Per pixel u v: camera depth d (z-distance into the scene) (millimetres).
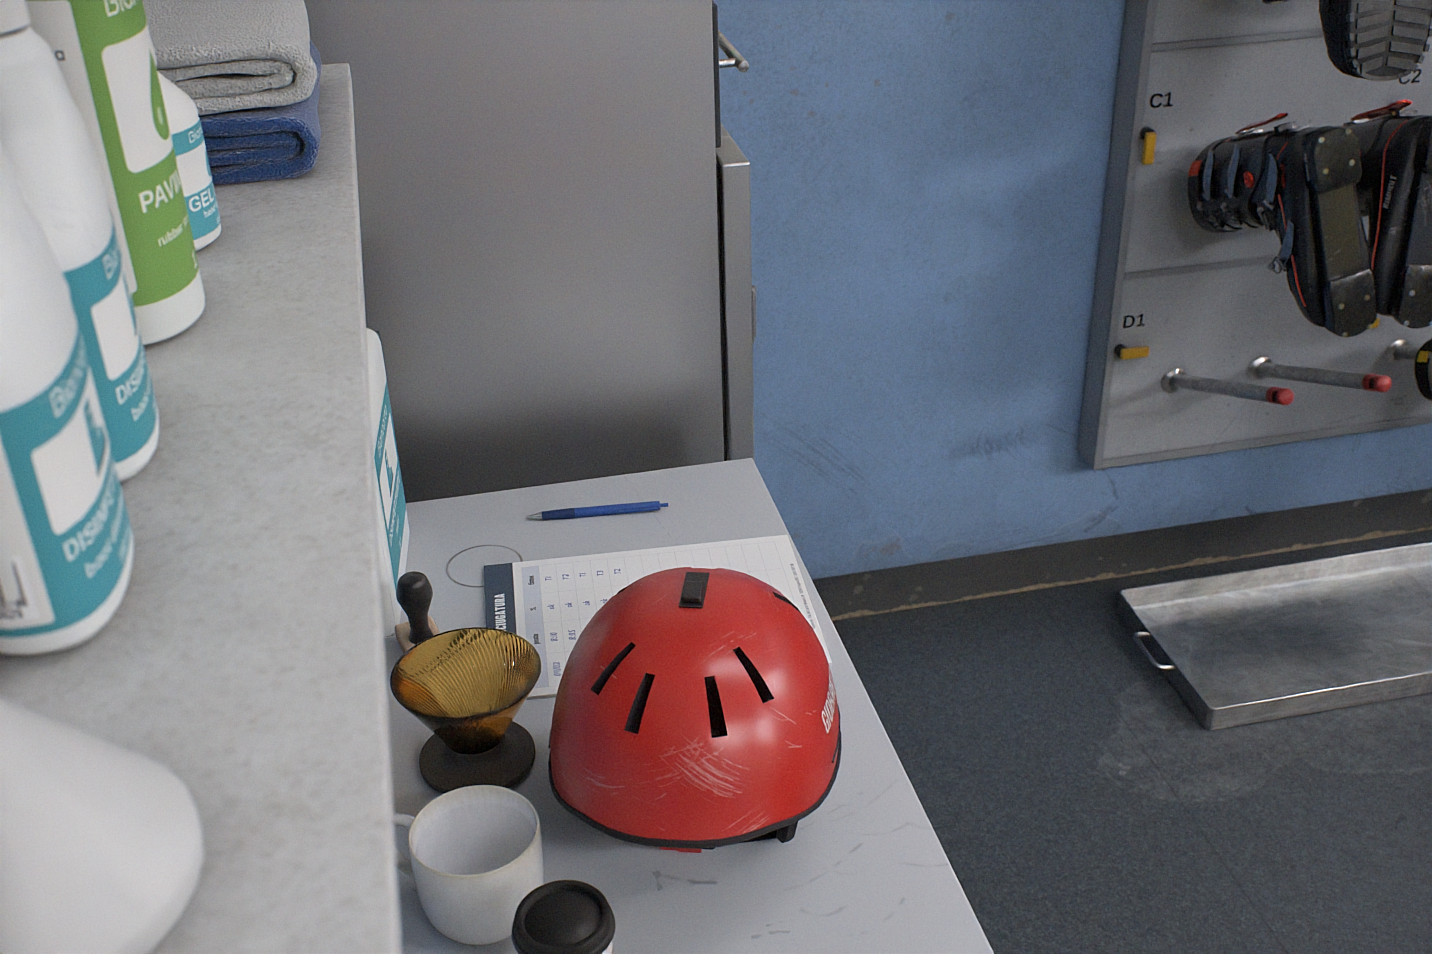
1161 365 2677
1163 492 2912
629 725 1032
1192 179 2408
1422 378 2631
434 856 1102
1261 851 2350
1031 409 2752
